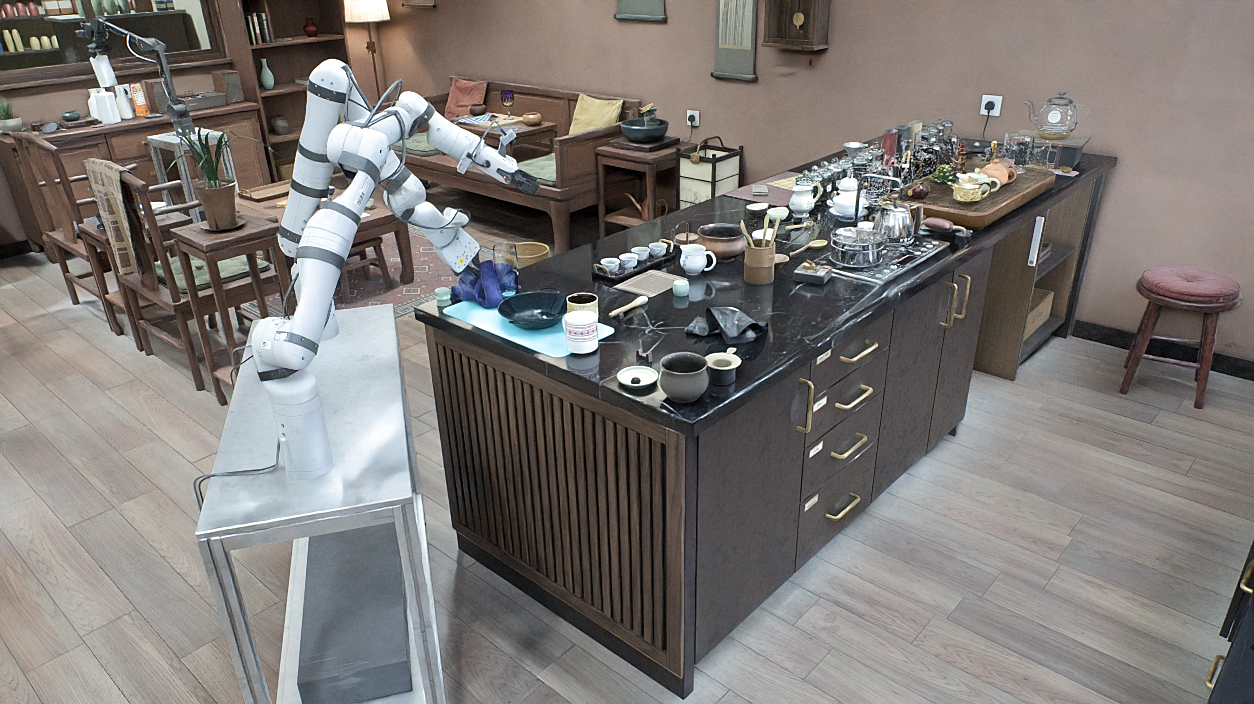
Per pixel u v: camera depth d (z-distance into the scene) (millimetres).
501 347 2223
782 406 2177
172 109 5337
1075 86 3733
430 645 1868
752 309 2368
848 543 2779
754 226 3018
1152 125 3590
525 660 2373
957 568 2658
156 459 3356
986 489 3019
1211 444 3232
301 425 1712
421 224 2266
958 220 2917
